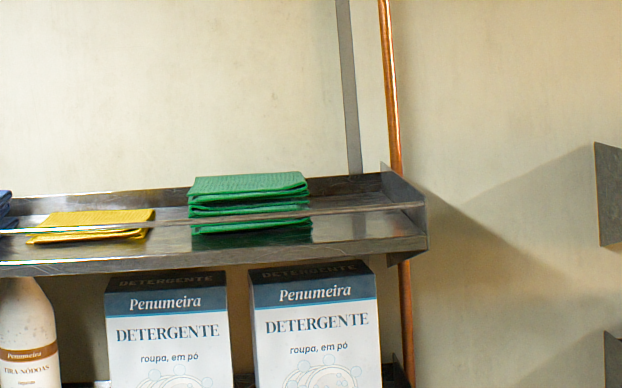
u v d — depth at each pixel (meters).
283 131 1.357
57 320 1.365
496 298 1.329
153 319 1.180
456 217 1.338
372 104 1.352
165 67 1.371
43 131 1.378
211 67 1.367
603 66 1.334
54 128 1.377
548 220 1.329
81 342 1.362
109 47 1.377
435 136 1.345
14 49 1.385
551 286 1.324
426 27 1.352
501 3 1.347
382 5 1.316
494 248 1.332
